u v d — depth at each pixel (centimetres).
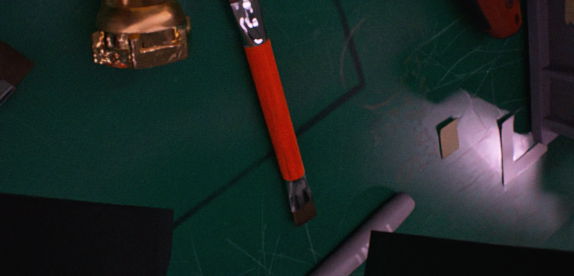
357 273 33.1
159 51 18.6
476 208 38.3
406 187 33.3
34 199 5.5
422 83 31.3
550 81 36.0
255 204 27.2
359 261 30.6
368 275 10.9
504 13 29.6
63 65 20.2
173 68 22.7
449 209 36.5
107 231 7.3
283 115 25.1
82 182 21.9
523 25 35.1
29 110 20.0
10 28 18.8
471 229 38.7
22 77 18.9
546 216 44.6
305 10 25.4
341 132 29.0
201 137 24.4
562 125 36.1
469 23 32.1
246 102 25.2
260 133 26.1
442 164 34.6
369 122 29.9
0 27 18.6
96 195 22.4
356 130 29.5
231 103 24.7
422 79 31.2
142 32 18.3
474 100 34.5
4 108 19.5
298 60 26.1
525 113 38.2
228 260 27.3
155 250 9.4
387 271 9.5
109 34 18.4
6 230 5.1
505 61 35.1
